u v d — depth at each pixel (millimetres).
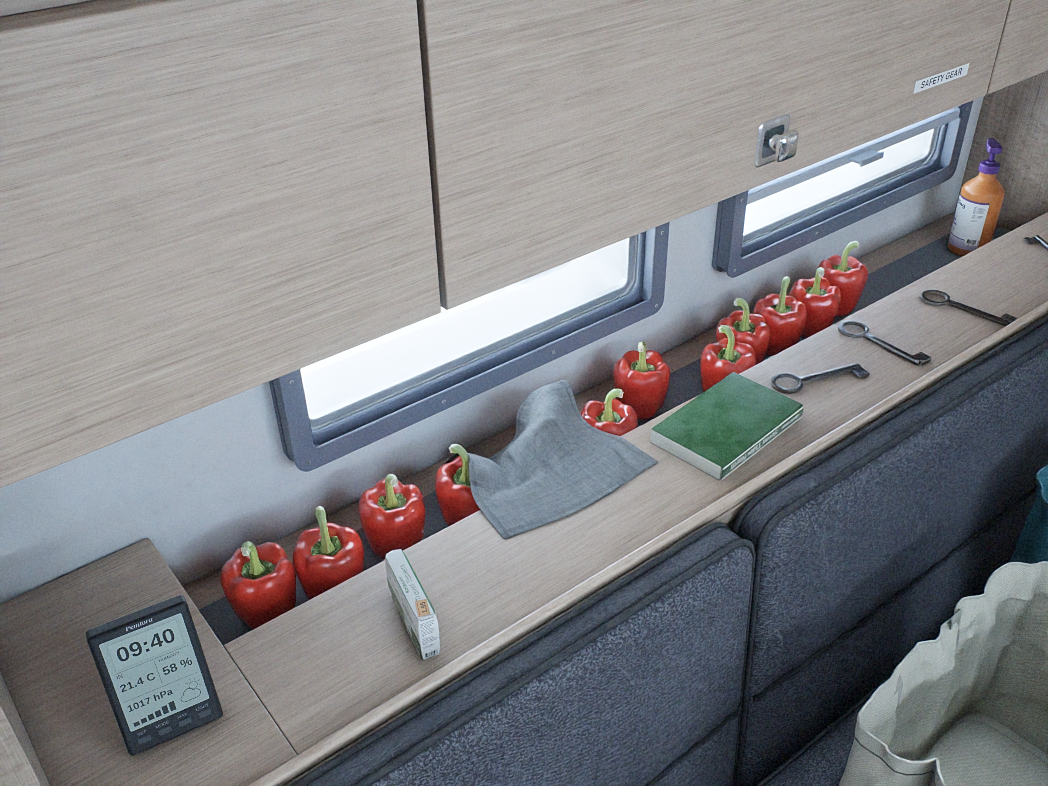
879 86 945
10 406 565
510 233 740
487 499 1213
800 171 1608
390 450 1358
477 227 718
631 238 1470
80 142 524
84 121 520
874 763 1037
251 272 621
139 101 533
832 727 1438
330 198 632
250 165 588
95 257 556
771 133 877
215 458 1186
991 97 1891
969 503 1450
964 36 996
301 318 659
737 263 1596
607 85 733
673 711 1156
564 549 1140
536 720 993
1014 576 1267
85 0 526
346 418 1276
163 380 617
